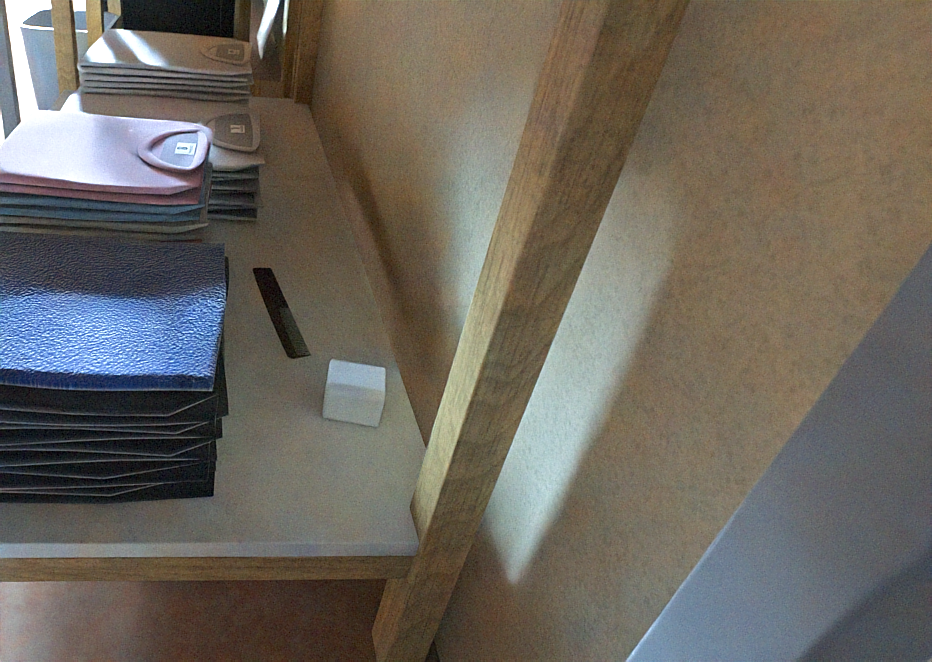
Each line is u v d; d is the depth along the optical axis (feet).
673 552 0.996
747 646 0.635
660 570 1.023
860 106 0.730
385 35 2.909
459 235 1.926
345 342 2.252
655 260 1.062
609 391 1.171
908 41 0.682
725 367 0.909
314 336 2.268
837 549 0.548
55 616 1.977
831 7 0.771
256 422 1.886
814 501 0.571
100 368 1.456
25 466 1.515
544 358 1.245
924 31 0.667
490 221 1.710
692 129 0.990
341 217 3.104
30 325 1.573
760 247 0.857
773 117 0.845
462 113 1.940
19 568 1.543
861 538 0.528
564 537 1.299
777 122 0.839
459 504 1.474
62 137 2.356
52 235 1.959
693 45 0.995
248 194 3.029
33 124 2.436
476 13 1.865
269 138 3.979
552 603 1.335
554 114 1.017
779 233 0.829
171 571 1.584
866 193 0.720
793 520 0.590
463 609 1.790
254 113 3.500
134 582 2.091
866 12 0.728
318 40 4.426
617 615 1.124
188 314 1.662
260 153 2.998
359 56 3.448
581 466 1.250
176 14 5.722
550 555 1.349
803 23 0.807
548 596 1.351
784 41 0.833
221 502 1.636
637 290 1.104
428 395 2.143
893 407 0.508
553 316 1.189
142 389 1.432
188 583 2.103
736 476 0.883
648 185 1.086
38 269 1.793
